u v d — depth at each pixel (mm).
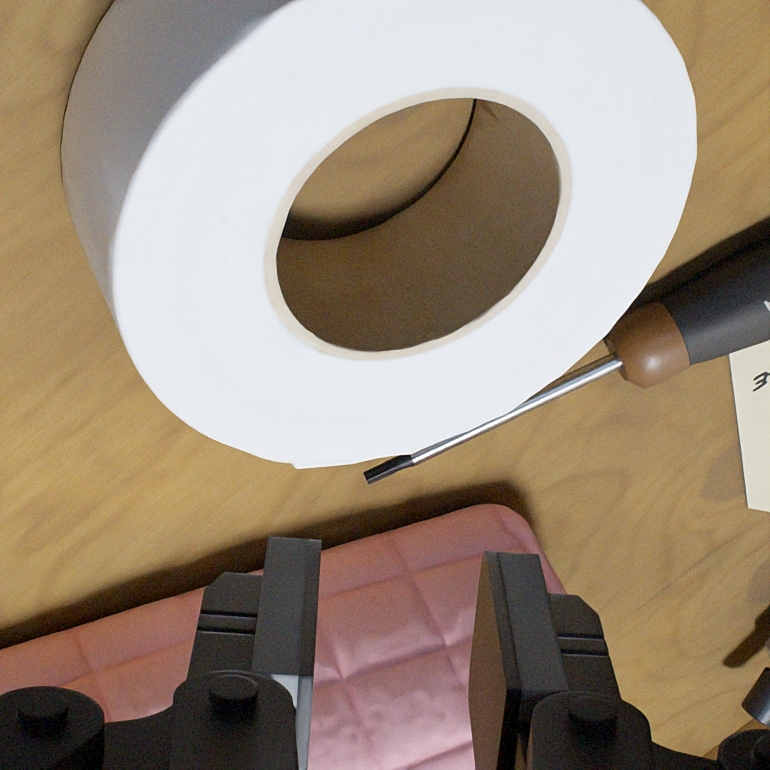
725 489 634
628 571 645
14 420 471
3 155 411
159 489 513
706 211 525
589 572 635
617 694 181
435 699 506
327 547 563
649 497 617
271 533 547
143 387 482
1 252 431
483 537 555
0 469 481
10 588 517
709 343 528
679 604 677
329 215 466
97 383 474
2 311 444
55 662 517
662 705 728
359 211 469
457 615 528
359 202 467
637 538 632
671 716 739
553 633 185
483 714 193
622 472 600
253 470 524
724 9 471
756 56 488
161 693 504
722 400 595
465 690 511
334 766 490
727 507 643
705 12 469
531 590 194
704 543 653
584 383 534
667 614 678
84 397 476
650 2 459
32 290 443
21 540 504
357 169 459
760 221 538
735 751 162
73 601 532
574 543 618
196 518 528
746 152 514
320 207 463
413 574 541
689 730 755
